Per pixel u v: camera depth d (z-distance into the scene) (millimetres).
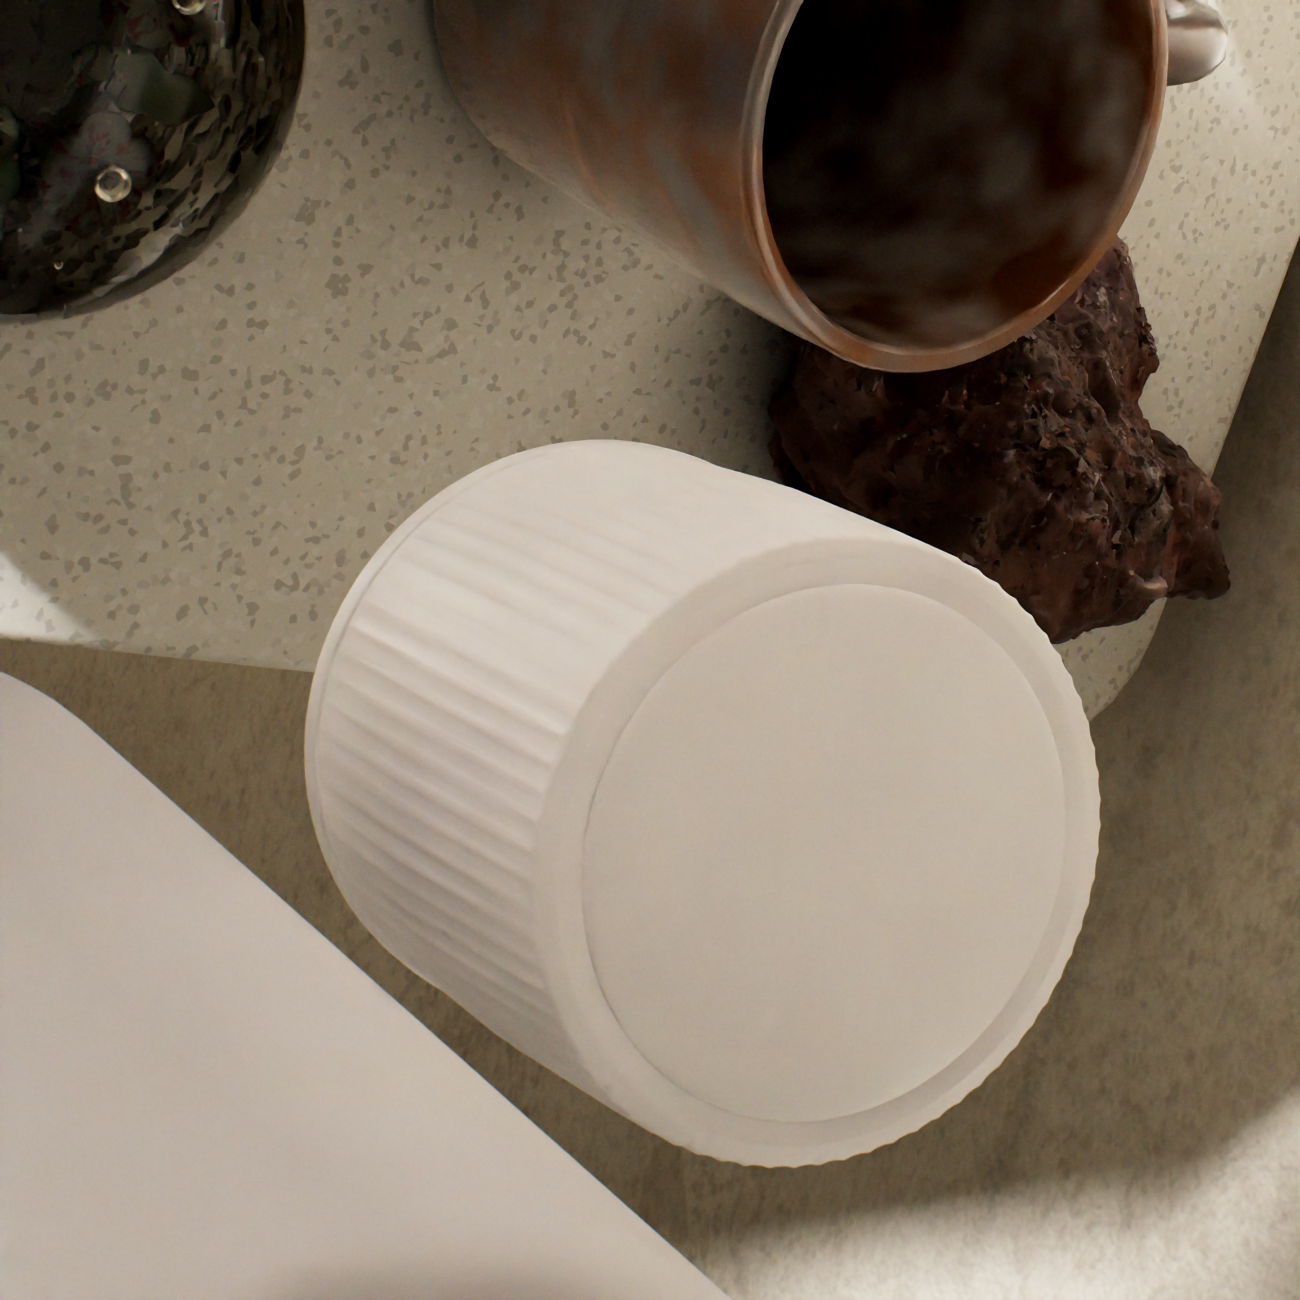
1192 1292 604
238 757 910
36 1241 63
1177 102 574
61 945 83
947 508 487
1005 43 454
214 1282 60
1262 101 590
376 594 141
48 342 431
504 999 124
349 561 478
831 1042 123
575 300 492
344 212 458
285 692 898
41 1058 74
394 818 131
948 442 490
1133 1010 630
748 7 384
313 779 141
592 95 413
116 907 88
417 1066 78
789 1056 123
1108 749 650
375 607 140
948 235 448
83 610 448
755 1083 122
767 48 380
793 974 122
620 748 119
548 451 146
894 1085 126
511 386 489
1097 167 437
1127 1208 621
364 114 455
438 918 128
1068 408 504
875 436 493
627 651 119
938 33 465
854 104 476
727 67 385
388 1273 61
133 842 98
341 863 141
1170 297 589
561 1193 69
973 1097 659
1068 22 441
